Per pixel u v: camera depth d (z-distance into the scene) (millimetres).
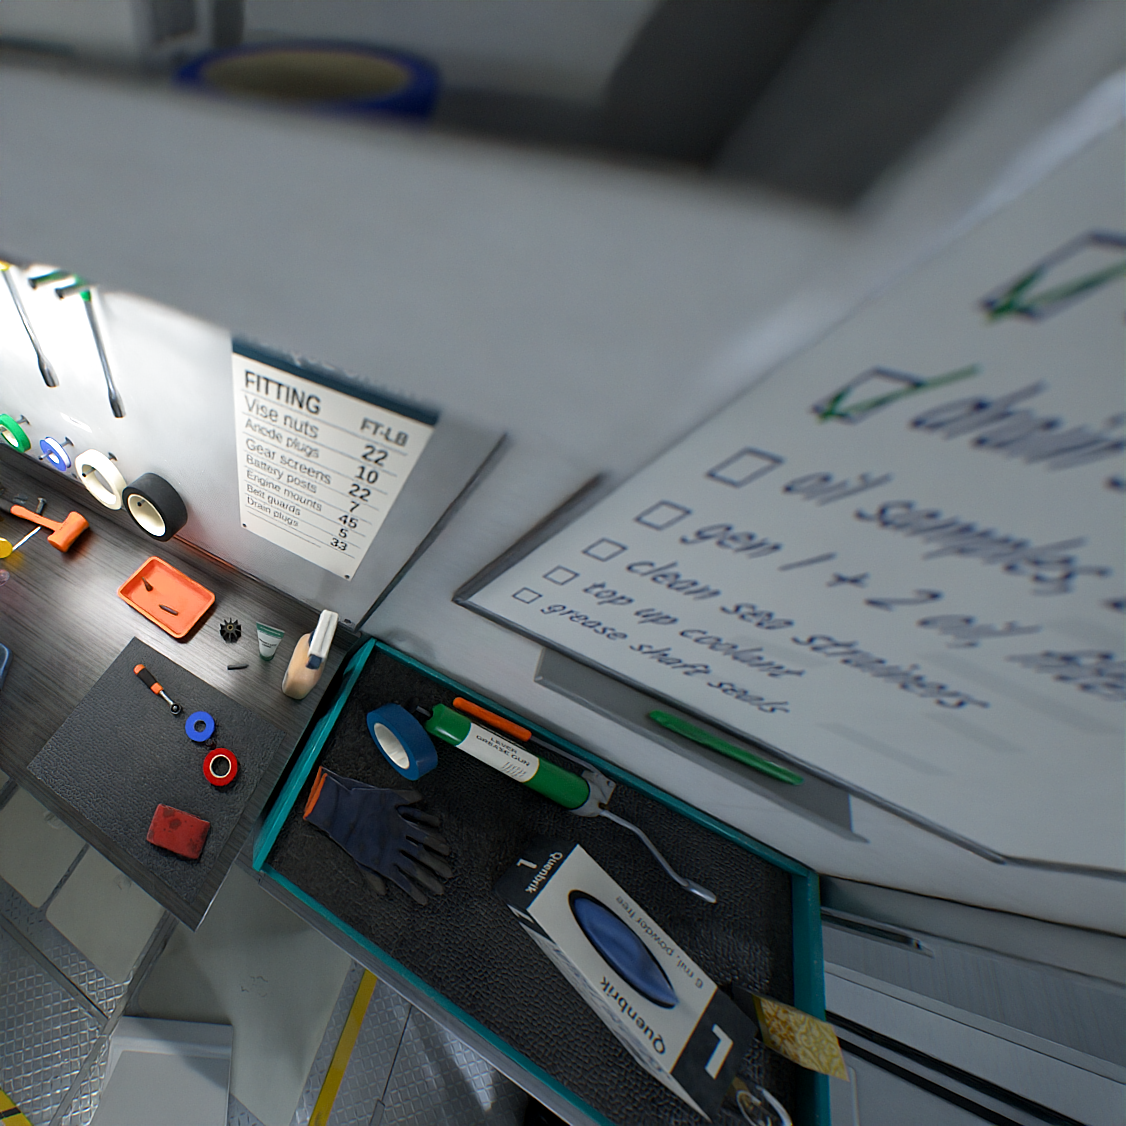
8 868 1310
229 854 576
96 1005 1153
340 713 589
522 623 397
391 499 344
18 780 624
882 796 326
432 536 351
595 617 338
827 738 309
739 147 113
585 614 341
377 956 461
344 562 471
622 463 89
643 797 535
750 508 214
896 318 143
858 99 67
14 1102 1063
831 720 294
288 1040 1116
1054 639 190
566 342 77
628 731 462
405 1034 1123
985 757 254
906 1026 854
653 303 67
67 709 676
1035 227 118
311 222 84
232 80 136
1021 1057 733
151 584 788
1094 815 246
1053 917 339
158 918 1247
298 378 294
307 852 506
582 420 87
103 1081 1081
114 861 573
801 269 57
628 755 506
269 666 711
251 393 332
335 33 165
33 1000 1159
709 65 128
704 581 261
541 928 419
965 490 167
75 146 99
